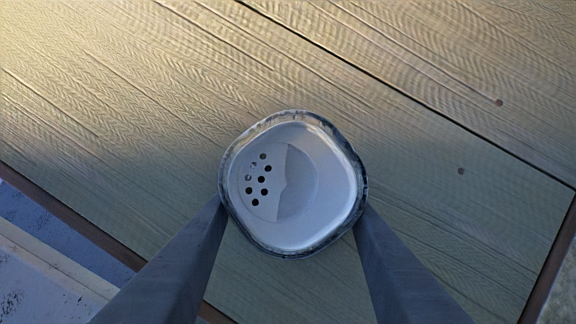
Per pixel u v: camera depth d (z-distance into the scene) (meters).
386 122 0.209
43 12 0.226
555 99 0.211
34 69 0.218
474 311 0.187
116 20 0.225
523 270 0.191
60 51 0.220
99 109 0.212
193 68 0.217
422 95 0.213
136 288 0.084
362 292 0.189
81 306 0.243
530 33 0.221
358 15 0.224
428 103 0.212
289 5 0.226
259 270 0.192
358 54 0.219
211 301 0.189
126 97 0.214
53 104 0.213
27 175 0.204
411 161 0.204
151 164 0.205
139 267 0.193
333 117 0.210
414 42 0.220
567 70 0.215
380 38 0.221
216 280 0.191
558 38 0.220
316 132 0.140
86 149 0.207
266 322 0.187
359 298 0.189
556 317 0.882
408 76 0.215
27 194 0.202
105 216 0.199
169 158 0.206
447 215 0.198
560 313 0.884
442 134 0.207
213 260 0.121
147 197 0.201
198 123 0.210
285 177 0.137
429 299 0.085
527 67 0.216
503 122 0.209
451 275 0.191
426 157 0.205
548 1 0.225
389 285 0.093
